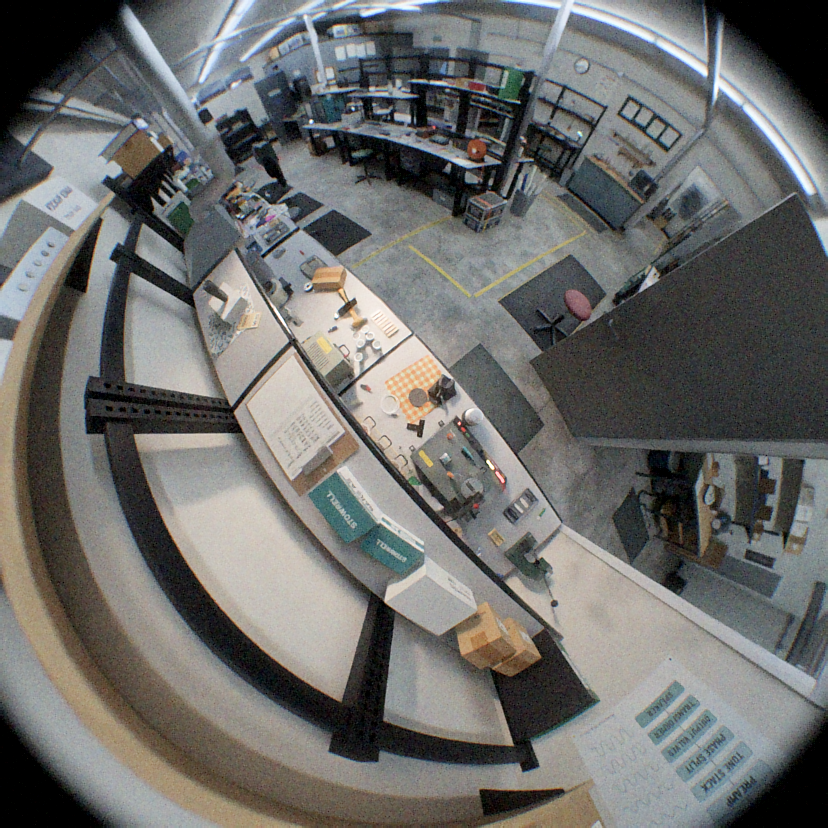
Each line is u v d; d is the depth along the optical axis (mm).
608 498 1761
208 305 465
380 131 1153
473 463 902
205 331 461
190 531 238
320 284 978
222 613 140
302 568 445
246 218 1064
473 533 982
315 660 242
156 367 319
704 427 460
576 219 1933
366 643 289
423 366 1010
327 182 1932
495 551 978
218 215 391
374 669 231
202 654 99
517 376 1805
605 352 958
